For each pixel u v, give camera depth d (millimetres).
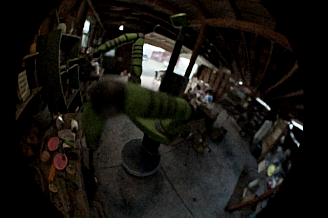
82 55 1368
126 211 480
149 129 535
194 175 1182
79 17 514
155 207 628
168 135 509
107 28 2726
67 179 162
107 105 148
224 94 5415
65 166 217
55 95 412
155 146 1028
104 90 142
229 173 1209
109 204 482
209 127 2687
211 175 1190
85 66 1045
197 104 2894
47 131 279
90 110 161
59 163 206
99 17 1327
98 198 422
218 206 569
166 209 617
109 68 4217
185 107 360
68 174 203
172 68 525
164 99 265
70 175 208
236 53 2847
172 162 1360
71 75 736
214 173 1231
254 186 570
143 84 4249
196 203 702
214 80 6470
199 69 7564
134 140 1269
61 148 241
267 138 1660
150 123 577
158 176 1079
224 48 3347
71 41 481
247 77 3588
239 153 1825
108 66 4116
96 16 1074
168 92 710
